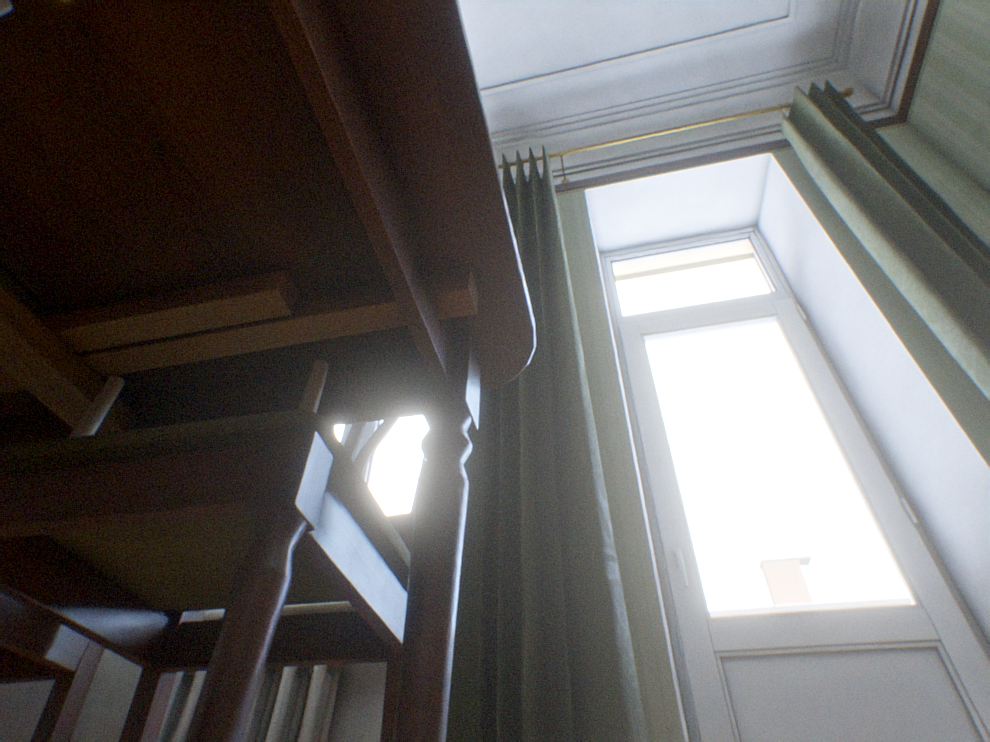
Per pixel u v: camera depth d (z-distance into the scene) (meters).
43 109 0.614
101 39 0.565
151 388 0.923
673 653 1.791
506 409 1.867
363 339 0.837
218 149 0.640
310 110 0.608
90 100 0.606
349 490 0.620
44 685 1.156
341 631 0.800
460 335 0.822
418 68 0.576
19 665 0.873
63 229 0.718
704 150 2.998
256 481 0.497
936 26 2.447
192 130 0.626
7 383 0.855
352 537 0.626
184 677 1.757
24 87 0.599
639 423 2.392
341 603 1.679
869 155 2.242
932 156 2.526
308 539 0.543
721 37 2.831
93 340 0.789
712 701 1.665
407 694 0.516
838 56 2.885
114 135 0.632
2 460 0.595
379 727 1.595
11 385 0.858
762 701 1.654
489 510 1.646
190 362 0.879
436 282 0.736
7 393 0.940
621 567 1.601
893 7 2.631
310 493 0.502
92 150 0.645
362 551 0.647
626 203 3.053
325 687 1.628
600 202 3.052
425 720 0.500
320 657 0.781
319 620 0.818
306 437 0.521
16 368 0.772
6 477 0.586
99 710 1.190
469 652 1.385
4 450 0.600
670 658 1.457
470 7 2.779
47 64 0.583
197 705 0.385
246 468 0.527
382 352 0.854
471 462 1.798
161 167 0.657
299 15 0.457
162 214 0.699
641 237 3.196
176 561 0.740
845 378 2.295
